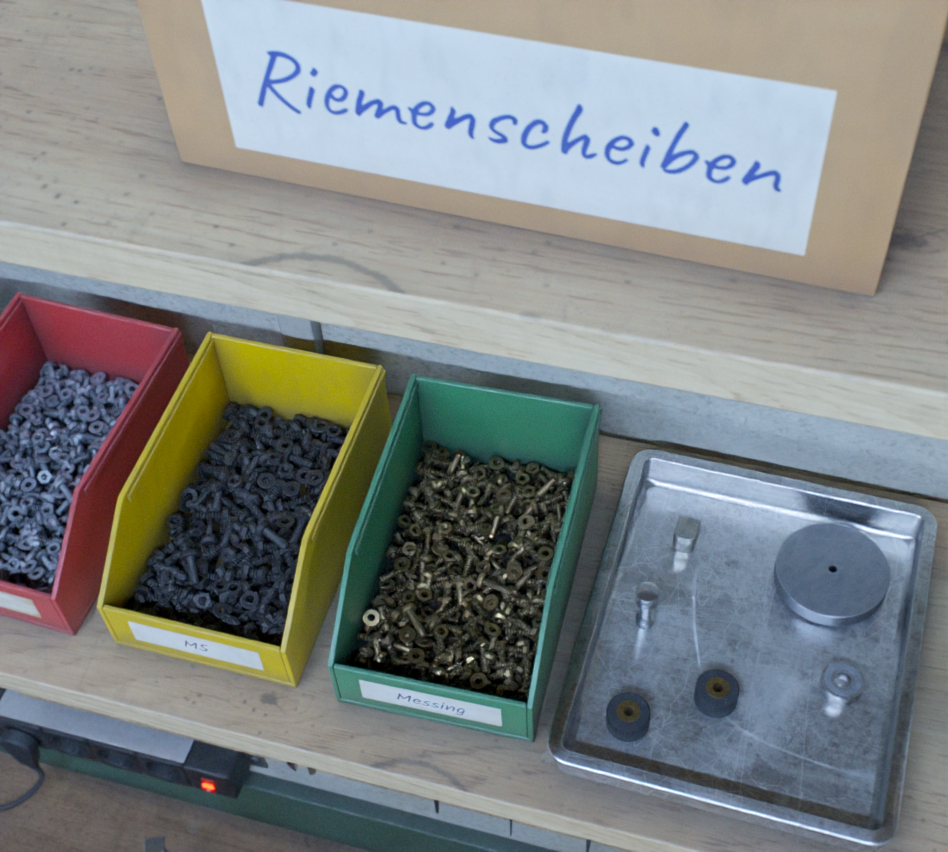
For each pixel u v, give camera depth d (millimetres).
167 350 781
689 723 702
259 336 866
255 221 427
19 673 740
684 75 357
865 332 389
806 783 680
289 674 716
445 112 393
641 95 367
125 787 1572
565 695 692
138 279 435
